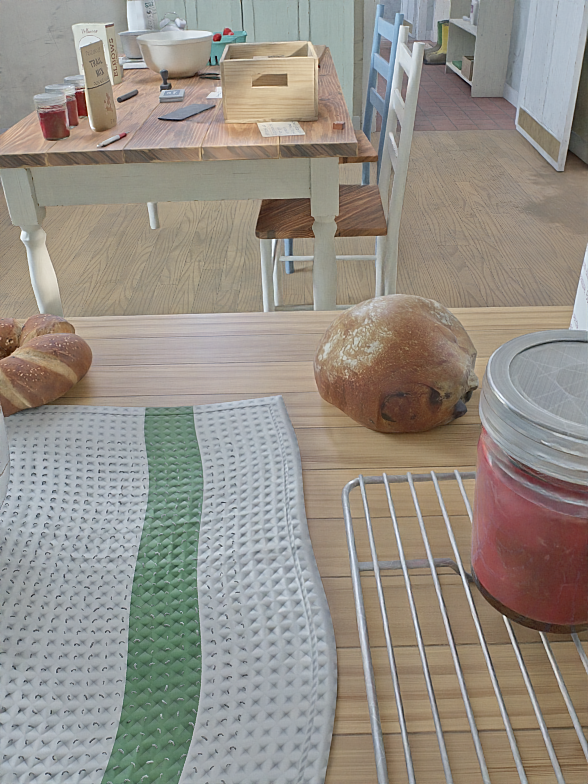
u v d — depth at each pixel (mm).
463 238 3060
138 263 2919
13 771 247
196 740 257
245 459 392
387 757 251
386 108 2471
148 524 351
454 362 399
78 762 250
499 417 234
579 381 242
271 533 343
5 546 341
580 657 283
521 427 226
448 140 4469
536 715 245
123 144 1613
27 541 342
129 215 3421
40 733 260
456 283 2679
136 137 1666
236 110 1733
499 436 238
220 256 2956
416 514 356
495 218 3261
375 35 2671
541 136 4102
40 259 1783
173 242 3104
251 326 529
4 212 3524
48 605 311
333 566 329
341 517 356
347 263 2861
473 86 5564
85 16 4280
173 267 2873
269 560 329
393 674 260
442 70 6707
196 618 303
